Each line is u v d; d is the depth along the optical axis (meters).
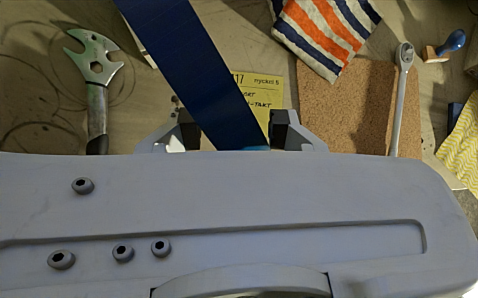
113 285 0.063
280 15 0.337
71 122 0.323
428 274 0.075
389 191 0.104
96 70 0.317
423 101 0.467
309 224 0.088
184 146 0.124
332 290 0.076
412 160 0.119
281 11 0.337
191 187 0.084
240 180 0.090
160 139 0.103
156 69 0.337
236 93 0.099
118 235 0.071
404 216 0.099
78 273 0.064
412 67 0.440
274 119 0.126
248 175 0.092
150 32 0.080
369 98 0.433
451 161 0.514
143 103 0.343
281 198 0.090
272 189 0.091
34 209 0.068
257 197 0.088
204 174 0.088
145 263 0.071
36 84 0.305
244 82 0.375
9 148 0.313
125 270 0.068
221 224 0.080
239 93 0.100
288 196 0.091
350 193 0.098
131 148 0.353
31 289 0.058
